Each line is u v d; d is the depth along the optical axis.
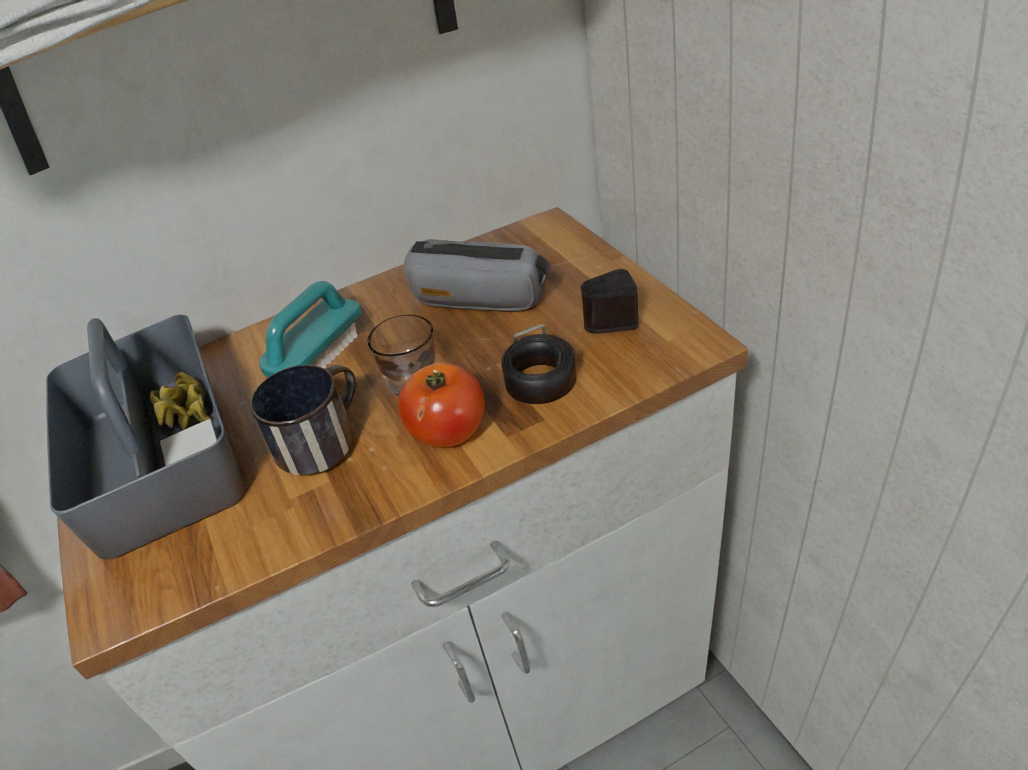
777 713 1.350
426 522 0.766
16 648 1.093
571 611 1.009
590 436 0.819
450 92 0.989
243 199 0.929
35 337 0.875
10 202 0.778
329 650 0.813
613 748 1.397
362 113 0.946
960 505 0.752
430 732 1.011
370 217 1.033
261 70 0.853
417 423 0.763
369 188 1.009
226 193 0.913
